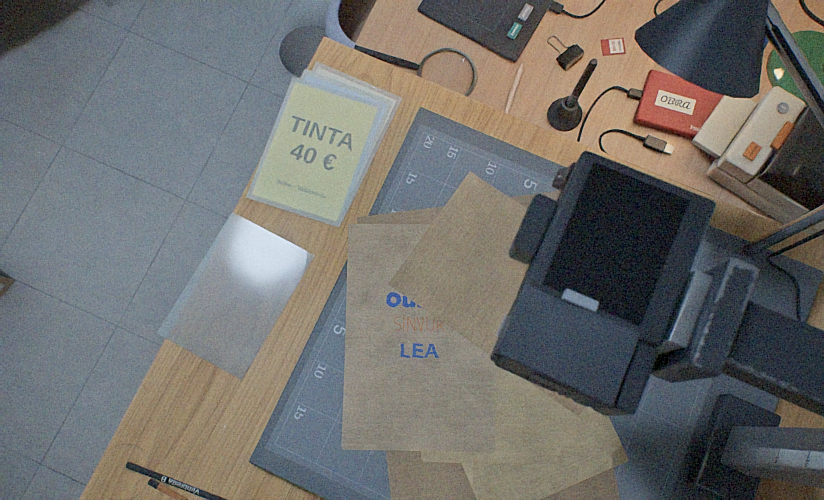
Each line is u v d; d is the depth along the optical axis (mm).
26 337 1729
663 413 796
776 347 384
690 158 1021
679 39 527
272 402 827
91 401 1697
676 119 1017
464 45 1060
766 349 384
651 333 389
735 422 771
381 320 817
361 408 798
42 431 1684
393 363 806
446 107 901
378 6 1074
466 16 1059
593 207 403
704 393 800
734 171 957
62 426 1686
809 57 1027
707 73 522
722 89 526
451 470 784
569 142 890
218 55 1877
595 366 382
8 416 1692
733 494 756
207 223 1784
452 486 781
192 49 1881
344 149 886
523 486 779
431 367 803
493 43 1050
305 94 901
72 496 1654
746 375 391
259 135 1831
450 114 899
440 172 856
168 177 1809
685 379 404
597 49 1057
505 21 1057
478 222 839
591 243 399
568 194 406
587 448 786
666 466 785
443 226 838
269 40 1885
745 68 527
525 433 789
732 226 866
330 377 807
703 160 1020
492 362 804
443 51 1052
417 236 837
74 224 1786
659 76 1031
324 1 1907
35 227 1785
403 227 840
